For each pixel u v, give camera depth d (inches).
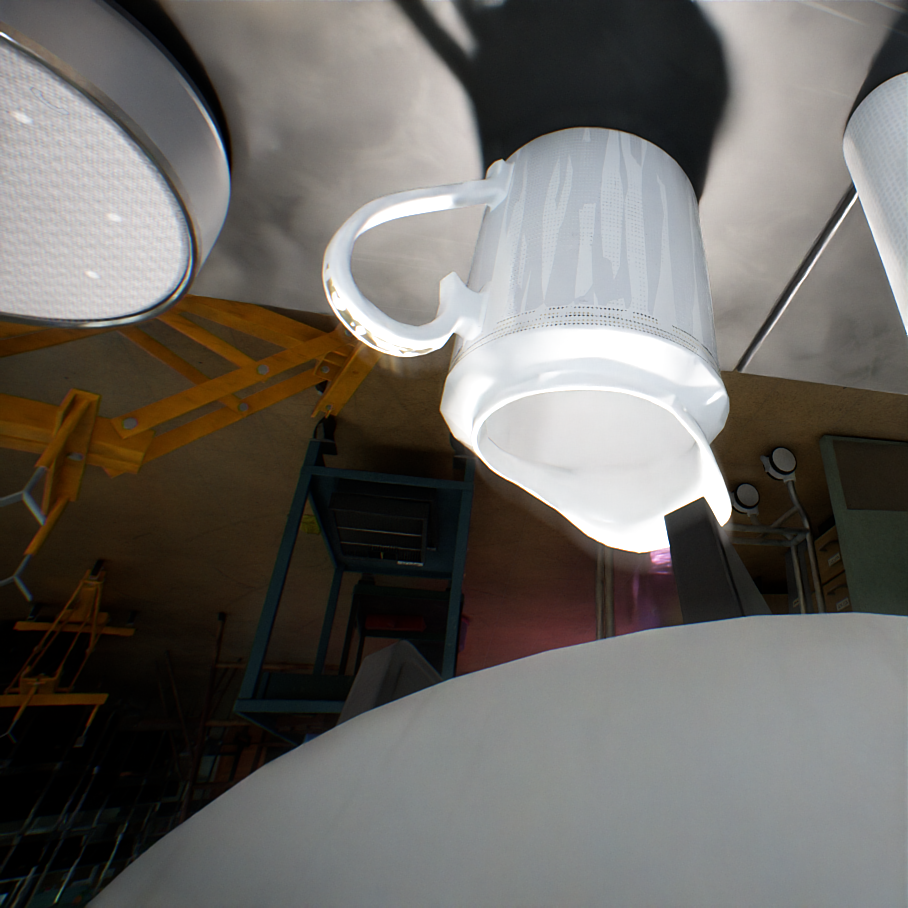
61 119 5.19
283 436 77.23
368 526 73.79
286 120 6.88
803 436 87.95
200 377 53.48
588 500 7.13
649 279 6.09
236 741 305.19
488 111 7.14
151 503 89.35
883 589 75.24
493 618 147.16
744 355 11.37
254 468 83.14
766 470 87.50
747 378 75.61
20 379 63.68
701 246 7.56
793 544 90.62
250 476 84.84
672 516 2.28
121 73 5.31
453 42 6.45
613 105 7.27
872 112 7.15
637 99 7.23
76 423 36.17
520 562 117.67
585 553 116.12
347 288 4.84
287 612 136.43
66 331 46.15
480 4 6.17
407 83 6.74
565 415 7.92
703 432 6.33
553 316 5.51
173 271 6.74
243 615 136.86
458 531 69.74
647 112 7.38
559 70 6.85
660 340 5.65
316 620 142.44
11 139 5.29
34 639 122.98
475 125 7.27
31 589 114.08
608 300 5.71
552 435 7.68
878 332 11.13
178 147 5.87
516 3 6.21
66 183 5.70
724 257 9.37
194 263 6.63
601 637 72.58
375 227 8.28
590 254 6.02
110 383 65.69
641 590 136.62
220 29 5.98
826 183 8.45
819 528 114.75
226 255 8.34
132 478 82.90
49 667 122.59
